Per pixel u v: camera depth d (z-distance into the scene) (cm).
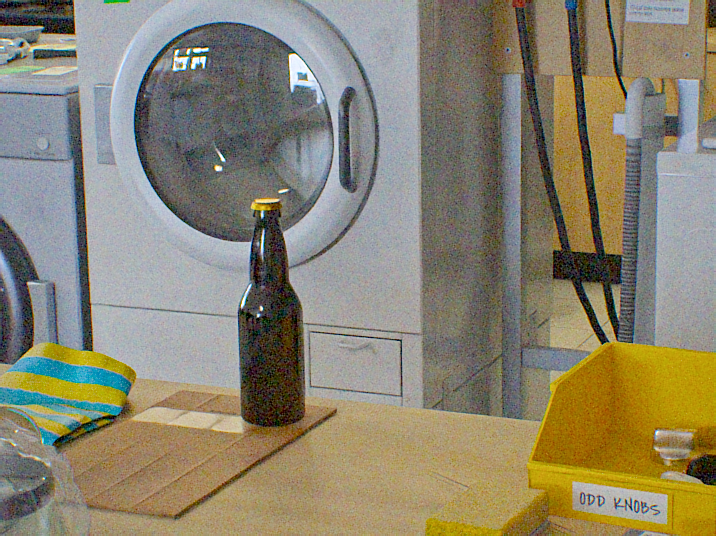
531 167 393.0
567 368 374.7
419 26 330.8
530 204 394.3
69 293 369.4
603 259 366.2
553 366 375.8
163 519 170.6
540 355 376.3
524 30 355.7
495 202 374.5
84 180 364.3
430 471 181.5
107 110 355.4
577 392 179.0
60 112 360.4
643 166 347.6
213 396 205.0
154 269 362.5
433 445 189.0
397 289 343.2
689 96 352.7
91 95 359.5
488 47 363.5
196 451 187.3
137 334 367.5
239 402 202.7
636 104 338.1
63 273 368.9
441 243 348.5
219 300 358.4
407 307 343.2
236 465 183.0
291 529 167.5
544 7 357.8
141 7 351.1
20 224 370.2
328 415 198.3
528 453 186.1
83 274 369.8
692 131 336.8
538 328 406.2
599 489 166.8
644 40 351.8
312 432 193.7
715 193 315.5
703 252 318.2
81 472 182.1
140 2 351.0
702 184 316.0
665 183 318.4
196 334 362.3
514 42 361.6
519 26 355.5
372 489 177.0
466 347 365.5
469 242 362.2
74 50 398.7
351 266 345.8
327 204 339.1
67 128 360.9
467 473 180.8
